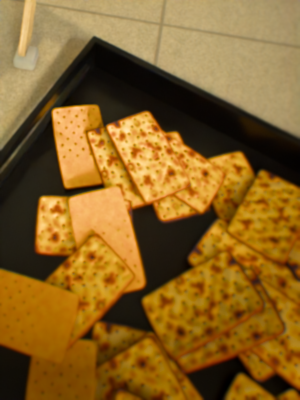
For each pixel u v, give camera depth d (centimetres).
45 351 36.7
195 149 48.4
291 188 44.7
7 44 58.1
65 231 43.1
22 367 37.6
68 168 46.5
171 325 38.0
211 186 45.1
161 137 47.1
